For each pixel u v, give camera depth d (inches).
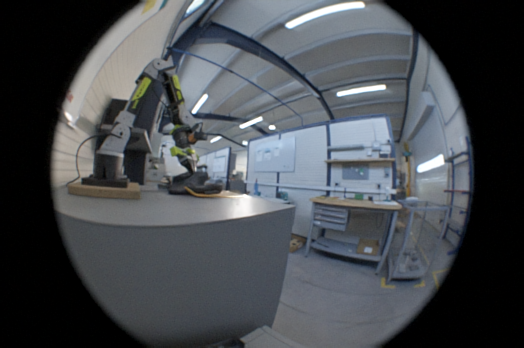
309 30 62.16
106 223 2.43
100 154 5.19
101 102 7.17
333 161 71.95
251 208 10.45
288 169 102.39
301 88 182.82
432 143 49.91
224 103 223.27
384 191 50.88
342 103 190.96
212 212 8.11
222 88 168.66
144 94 8.84
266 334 5.50
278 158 110.57
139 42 7.63
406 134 115.82
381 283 24.36
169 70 10.87
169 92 14.06
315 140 87.35
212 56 95.11
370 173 59.17
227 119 273.73
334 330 12.40
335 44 73.20
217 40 53.53
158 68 9.09
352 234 62.47
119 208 4.40
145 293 2.80
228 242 7.11
